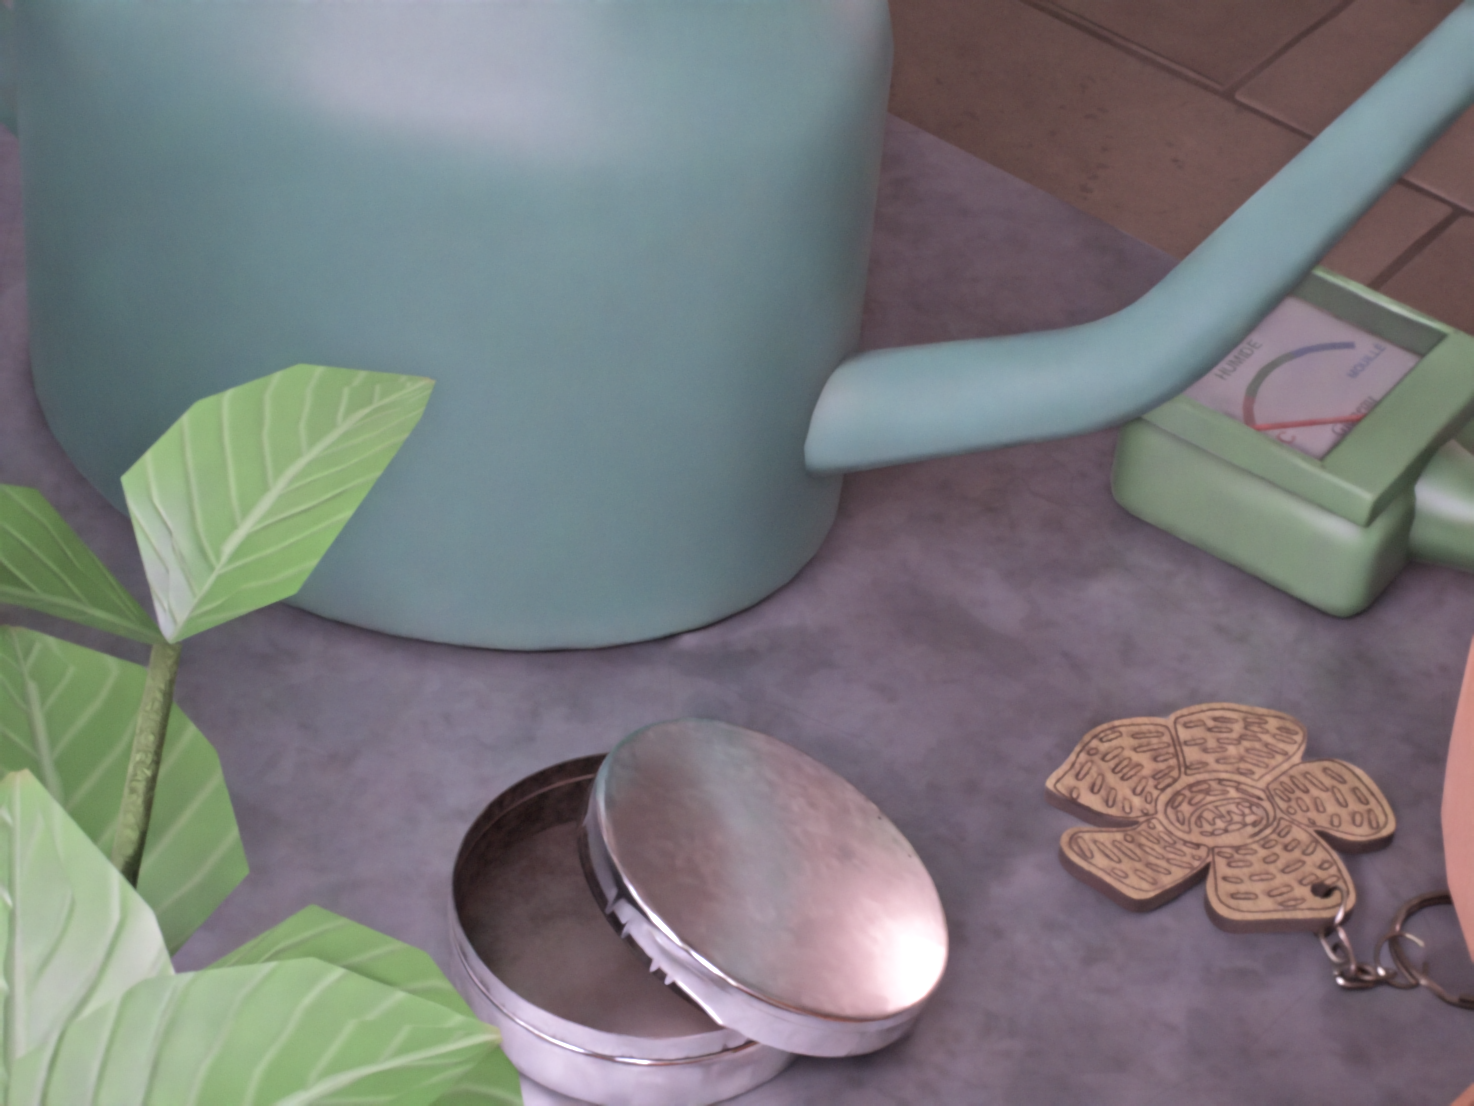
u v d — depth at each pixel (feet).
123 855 1.021
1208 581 2.149
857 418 2.021
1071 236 2.393
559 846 1.935
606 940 1.888
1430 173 7.583
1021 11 7.913
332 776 1.970
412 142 1.852
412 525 1.995
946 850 1.967
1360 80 7.820
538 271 1.888
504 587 2.017
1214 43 7.882
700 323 1.932
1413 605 2.148
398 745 1.992
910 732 2.033
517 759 1.992
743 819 1.861
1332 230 1.839
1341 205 1.825
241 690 2.014
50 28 1.954
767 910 1.818
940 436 2.002
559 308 1.903
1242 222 1.863
